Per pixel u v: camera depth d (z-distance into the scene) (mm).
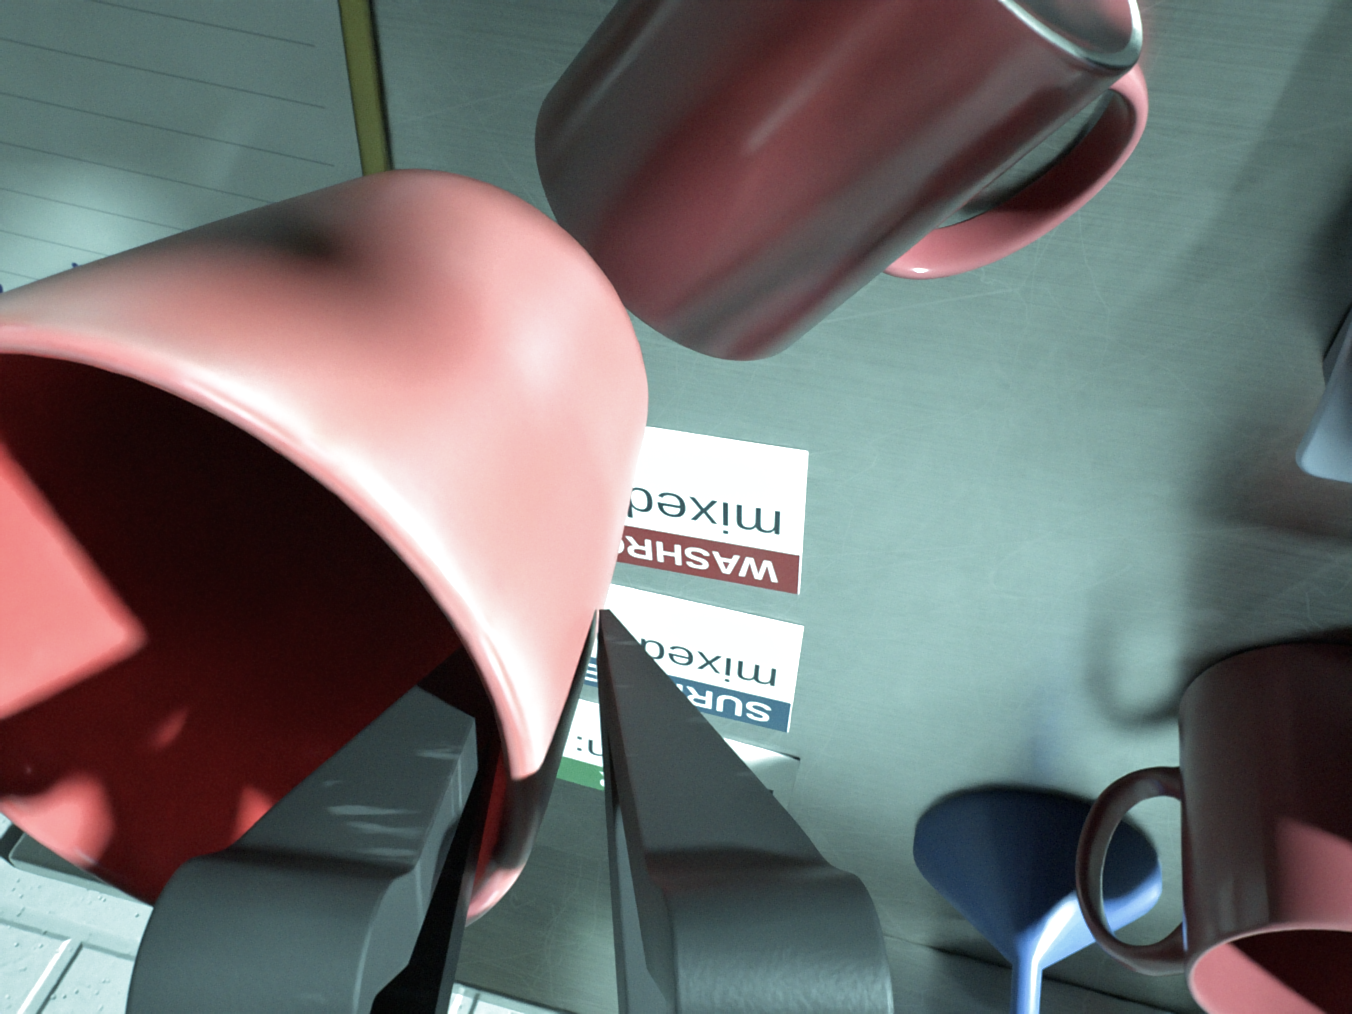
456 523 136
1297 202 287
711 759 140
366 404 136
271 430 127
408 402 141
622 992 146
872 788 510
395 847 123
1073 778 468
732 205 233
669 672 488
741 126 222
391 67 326
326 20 317
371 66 324
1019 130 219
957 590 411
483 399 154
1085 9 223
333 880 110
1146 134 285
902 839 532
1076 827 474
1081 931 481
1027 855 478
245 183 363
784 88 215
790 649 456
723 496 407
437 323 158
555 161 254
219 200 370
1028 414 351
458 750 139
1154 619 396
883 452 376
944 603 417
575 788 578
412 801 130
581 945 590
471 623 134
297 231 165
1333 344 307
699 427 389
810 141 219
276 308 142
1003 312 329
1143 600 391
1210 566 374
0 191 392
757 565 427
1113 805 434
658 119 231
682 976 105
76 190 383
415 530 130
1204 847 365
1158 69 274
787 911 109
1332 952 390
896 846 537
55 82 355
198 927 104
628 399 202
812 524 407
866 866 557
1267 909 333
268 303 142
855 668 456
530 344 172
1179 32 267
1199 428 339
